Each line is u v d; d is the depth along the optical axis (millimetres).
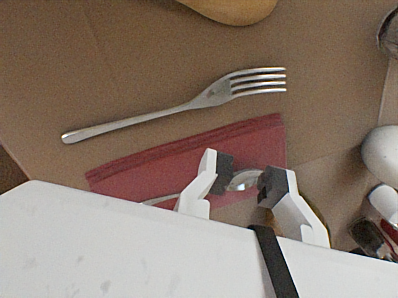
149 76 244
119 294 94
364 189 406
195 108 258
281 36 251
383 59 289
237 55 251
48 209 104
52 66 222
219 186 155
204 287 102
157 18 220
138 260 102
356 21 259
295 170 351
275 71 251
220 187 155
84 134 253
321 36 260
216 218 369
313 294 112
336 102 306
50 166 271
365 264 127
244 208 370
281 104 291
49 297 88
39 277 90
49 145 259
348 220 442
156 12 218
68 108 244
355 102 312
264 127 291
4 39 205
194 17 226
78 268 95
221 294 102
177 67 245
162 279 100
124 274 98
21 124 242
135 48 229
